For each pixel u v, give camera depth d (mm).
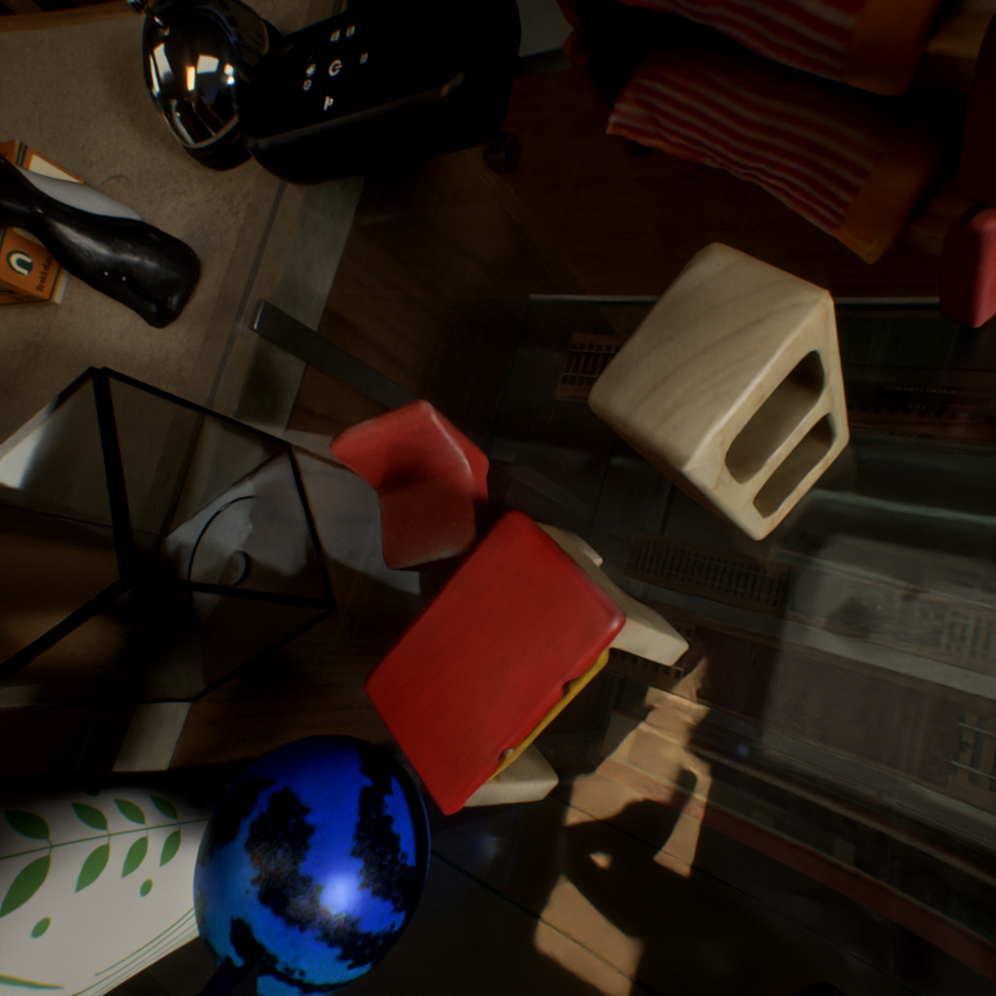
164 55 362
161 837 214
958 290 148
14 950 178
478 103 240
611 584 171
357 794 172
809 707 301
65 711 302
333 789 170
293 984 161
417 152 264
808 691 303
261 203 377
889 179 153
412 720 163
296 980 160
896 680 338
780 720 317
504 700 152
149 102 463
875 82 126
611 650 409
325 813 166
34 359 461
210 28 359
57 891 185
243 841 163
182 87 364
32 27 559
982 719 319
